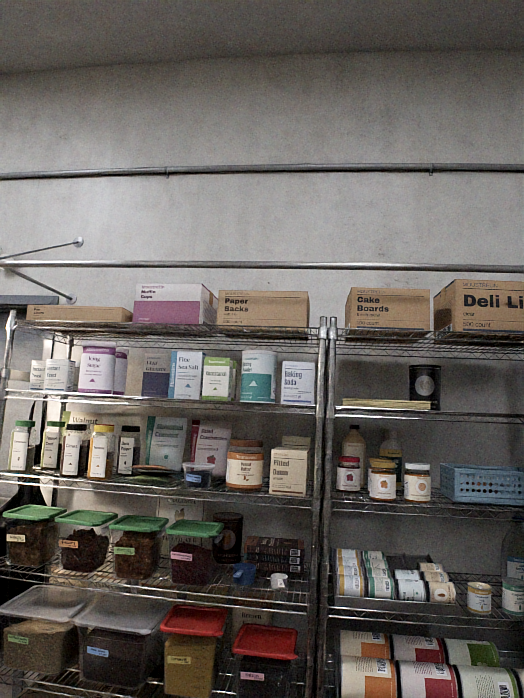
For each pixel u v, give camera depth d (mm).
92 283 2299
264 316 1715
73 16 2153
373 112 2252
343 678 1440
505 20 2043
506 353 1948
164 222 2299
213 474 1914
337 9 2059
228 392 1645
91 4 2082
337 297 2139
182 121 2372
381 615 1917
